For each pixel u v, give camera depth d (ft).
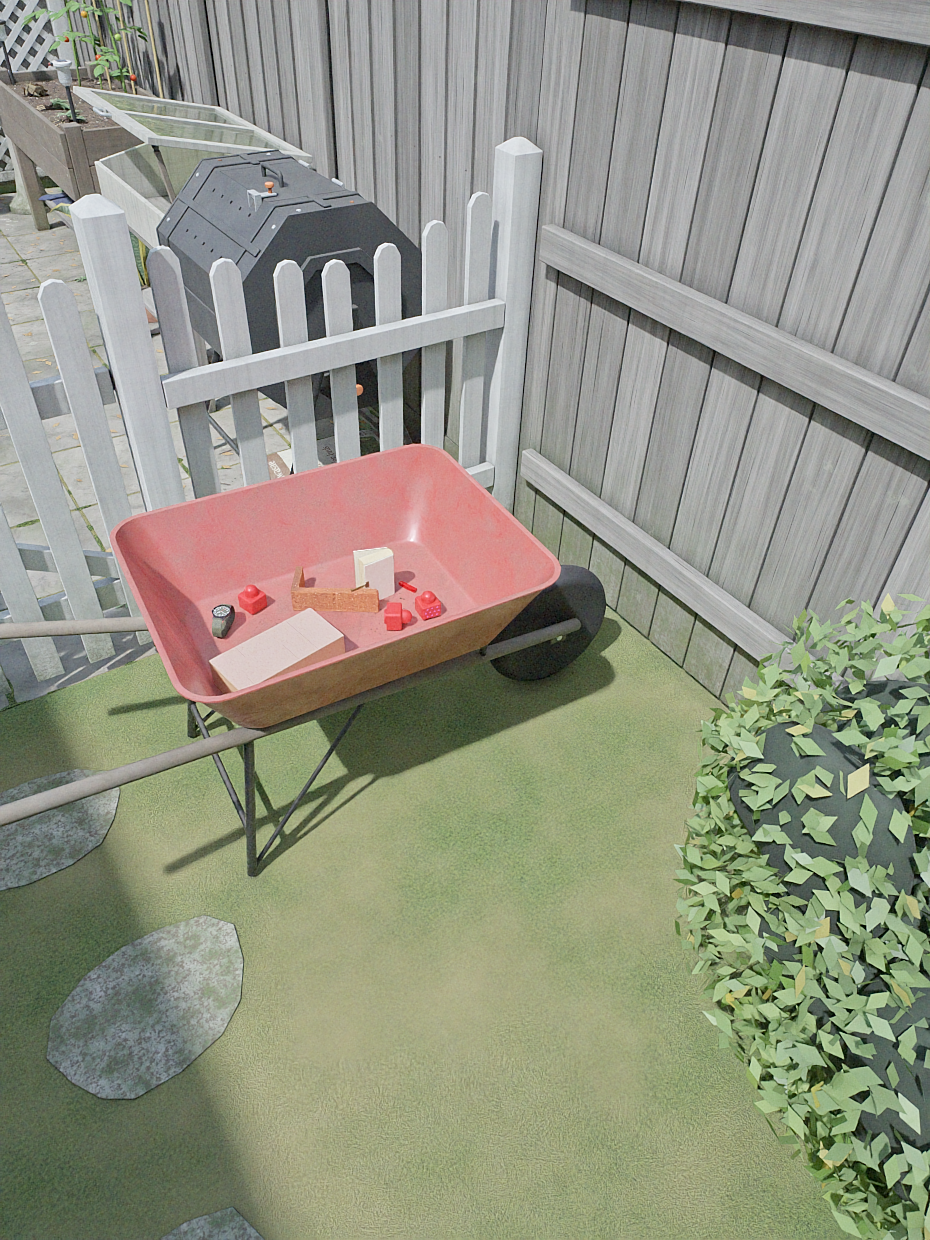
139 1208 4.842
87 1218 4.799
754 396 6.280
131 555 6.070
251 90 11.464
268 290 7.789
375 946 6.035
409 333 7.473
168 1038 5.518
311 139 10.522
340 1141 5.122
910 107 4.729
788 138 5.372
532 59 6.979
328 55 9.497
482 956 6.004
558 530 8.980
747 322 5.961
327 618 6.428
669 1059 5.528
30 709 7.565
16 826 6.658
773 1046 4.424
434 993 5.800
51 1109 5.203
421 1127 5.191
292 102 10.594
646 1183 5.008
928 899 4.228
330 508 6.809
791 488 6.289
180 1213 4.830
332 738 7.424
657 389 7.080
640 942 6.116
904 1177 3.656
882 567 5.879
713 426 6.708
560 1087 5.383
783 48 5.205
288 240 7.630
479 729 7.550
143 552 6.191
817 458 6.012
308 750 7.318
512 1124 5.218
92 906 6.195
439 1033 5.605
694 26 5.646
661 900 6.367
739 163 5.720
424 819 6.834
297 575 6.496
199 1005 5.680
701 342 6.351
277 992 5.773
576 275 7.221
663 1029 5.668
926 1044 3.628
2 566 6.754
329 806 6.899
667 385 6.965
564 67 6.706
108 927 6.080
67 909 6.172
